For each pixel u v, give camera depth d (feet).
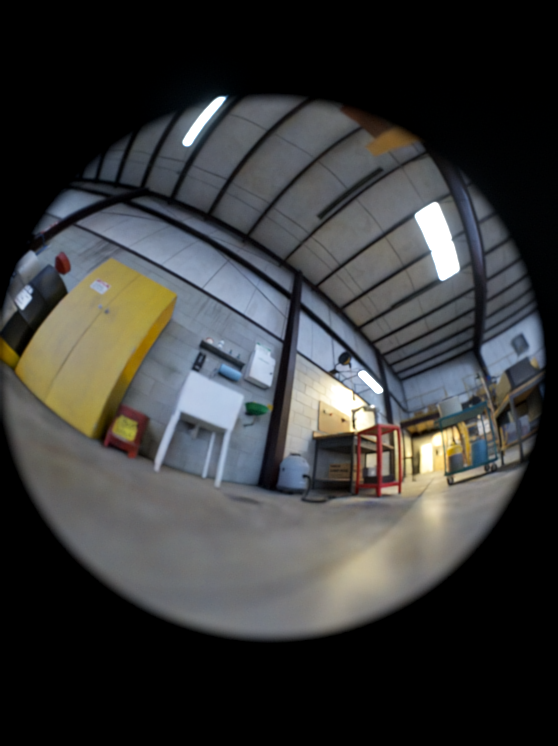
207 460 4.931
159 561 0.425
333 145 4.646
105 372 3.104
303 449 8.250
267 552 0.940
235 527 1.431
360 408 8.276
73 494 0.464
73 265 3.446
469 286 10.906
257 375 7.611
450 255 9.450
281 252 14.935
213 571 0.525
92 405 2.631
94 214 4.404
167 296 4.999
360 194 8.054
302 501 3.817
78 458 1.092
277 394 8.543
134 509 0.927
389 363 29.247
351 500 3.972
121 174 4.680
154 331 4.970
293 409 8.872
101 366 3.062
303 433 8.669
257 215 11.651
